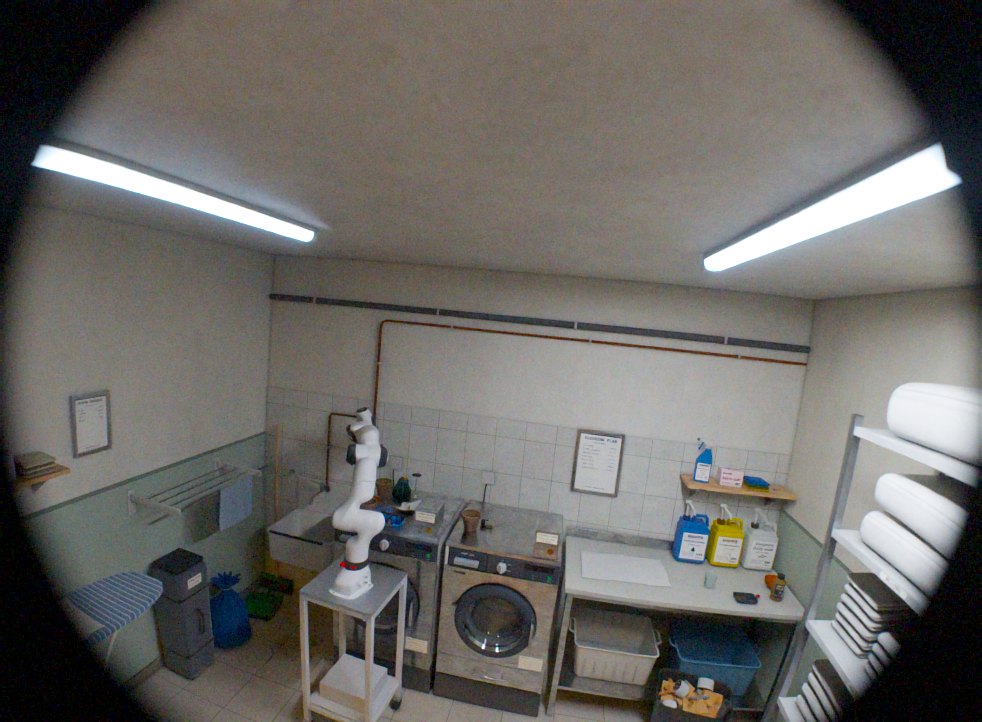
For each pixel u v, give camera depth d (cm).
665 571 244.8
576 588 223.6
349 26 45.1
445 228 160.3
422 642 237.6
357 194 121.8
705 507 267.7
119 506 200.2
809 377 246.9
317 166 98.2
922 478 116.8
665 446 269.4
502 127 70.1
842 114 49.5
